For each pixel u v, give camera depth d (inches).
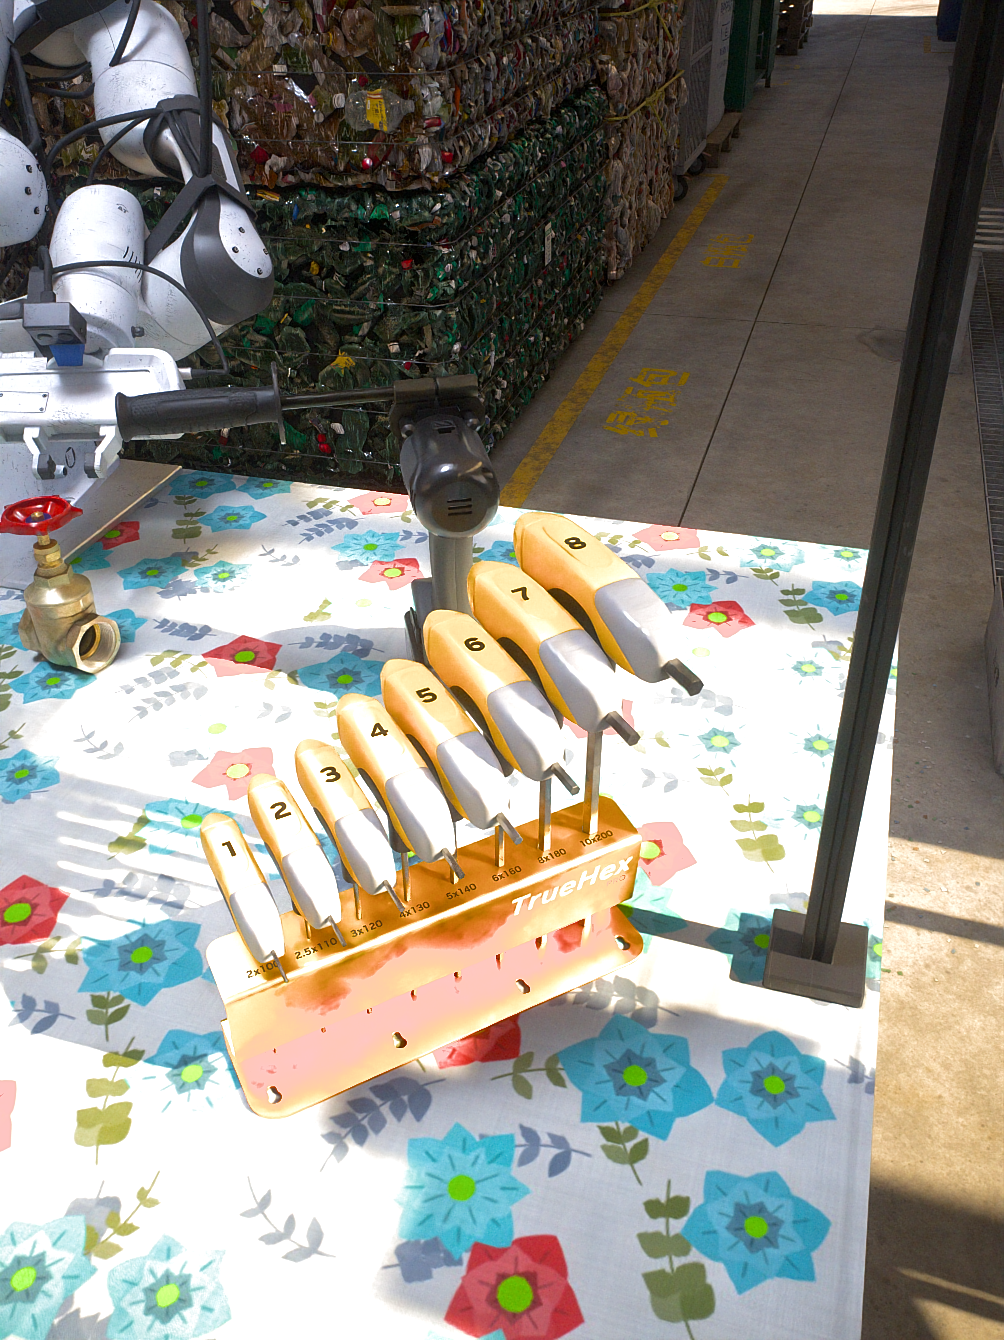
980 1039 67.34
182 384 42.59
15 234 43.32
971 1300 55.05
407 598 44.33
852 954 28.59
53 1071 26.85
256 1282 22.67
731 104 311.01
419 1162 24.72
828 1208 23.65
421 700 24.68
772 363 161.71
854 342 168.17
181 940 30.12
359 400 34.59
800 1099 25.77
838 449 136.98
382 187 111.16
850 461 134.09
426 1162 24.71
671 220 230.96
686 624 42.31
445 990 28.43
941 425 142.20
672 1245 23.08
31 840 33.45
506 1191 24.12
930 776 87.03
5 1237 23.55
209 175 44.60
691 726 37.21
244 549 47.94
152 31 48.60
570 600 24.34
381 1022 27.67
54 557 38.86
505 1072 26.54
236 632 42.58
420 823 22.69
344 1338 21.75
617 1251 23.01
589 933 29.86
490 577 25.30
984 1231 57.83
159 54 48.35
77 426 42.14
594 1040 27.21
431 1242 23.25
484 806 22.70
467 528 32.93
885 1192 59.66
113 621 40.56
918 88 364.86
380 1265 22.89
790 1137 25.00
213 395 33.58
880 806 33.81
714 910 30.55
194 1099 26.14
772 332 172.72
